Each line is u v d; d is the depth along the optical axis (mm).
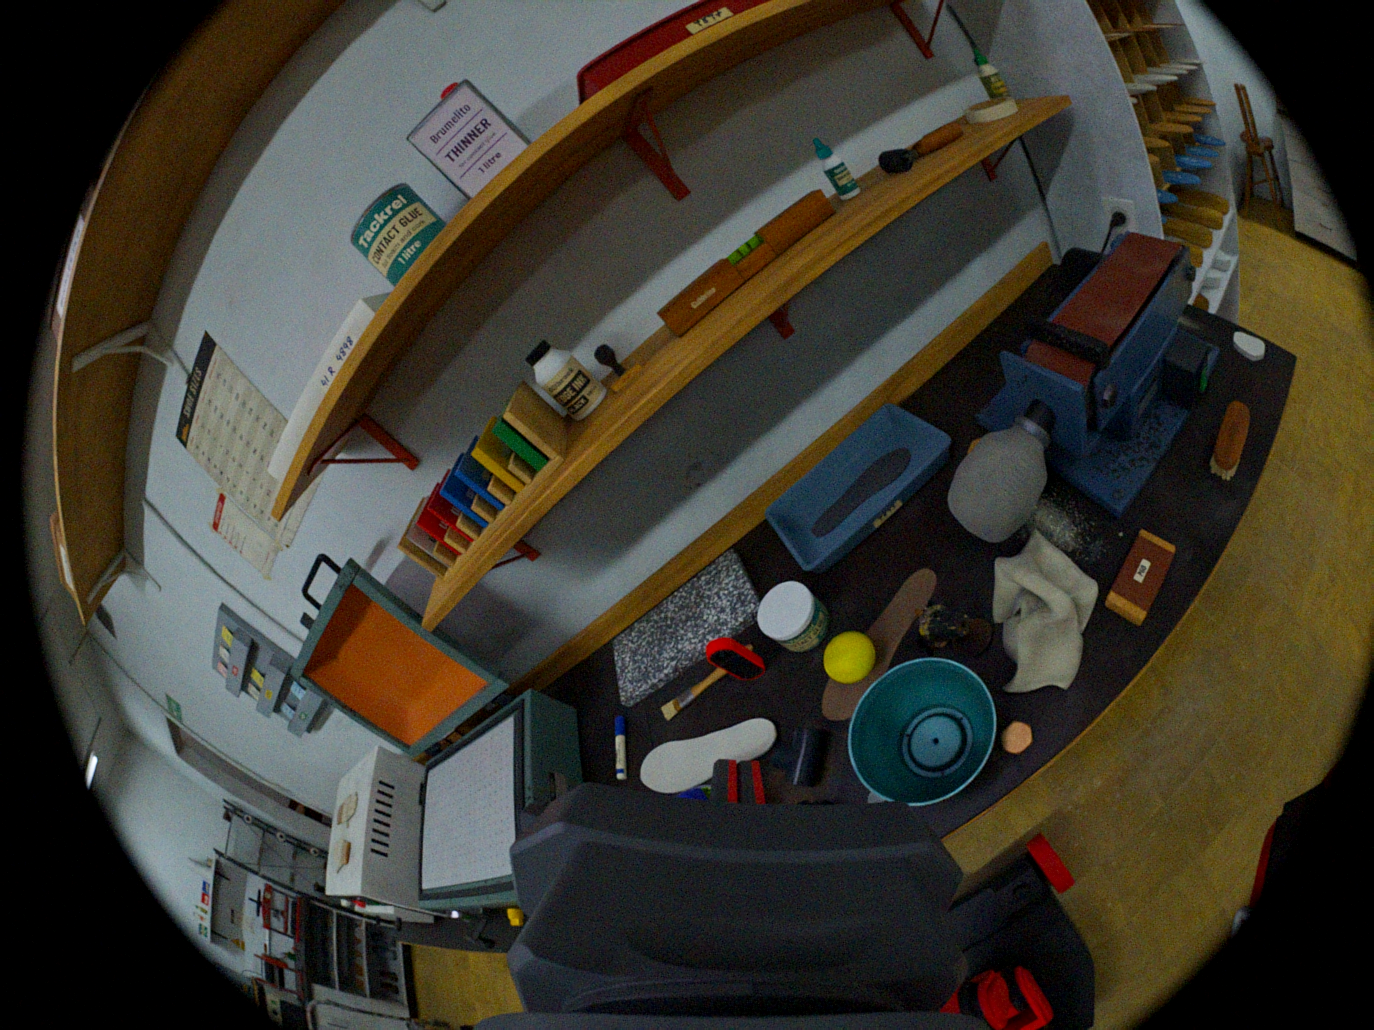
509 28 356
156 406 379
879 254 702
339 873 551
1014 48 396
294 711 844
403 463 658
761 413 808
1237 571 606
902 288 746
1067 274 535
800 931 50
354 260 475
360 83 316
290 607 717
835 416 853
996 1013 176
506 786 618
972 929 512
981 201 678
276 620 718
